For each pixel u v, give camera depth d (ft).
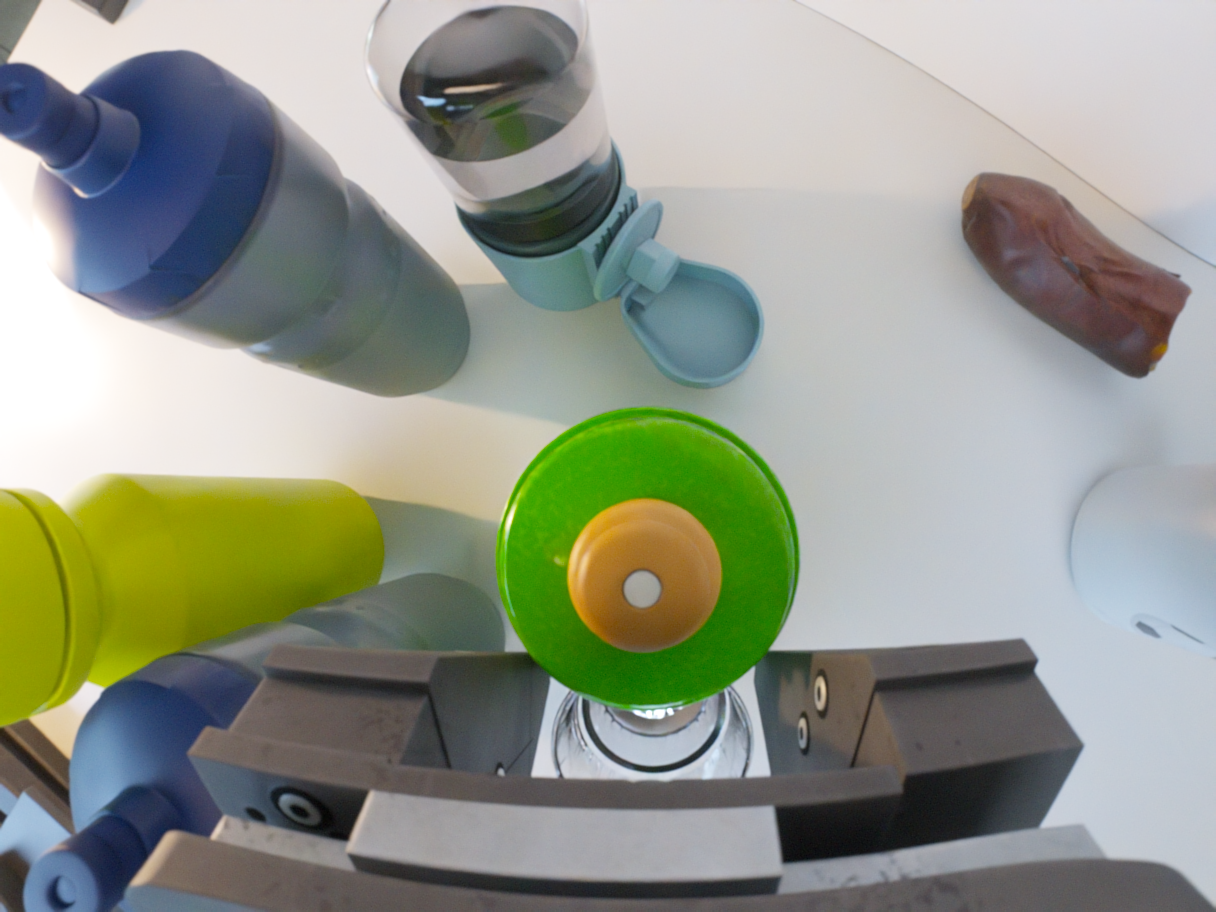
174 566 0.533
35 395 1.191
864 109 1.011
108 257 0.378
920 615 0.973
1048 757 0.187
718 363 1.019
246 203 0.419
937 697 0.224
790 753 0.374
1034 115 0.908
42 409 1.186
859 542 0.990
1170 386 0.926
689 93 1.047
